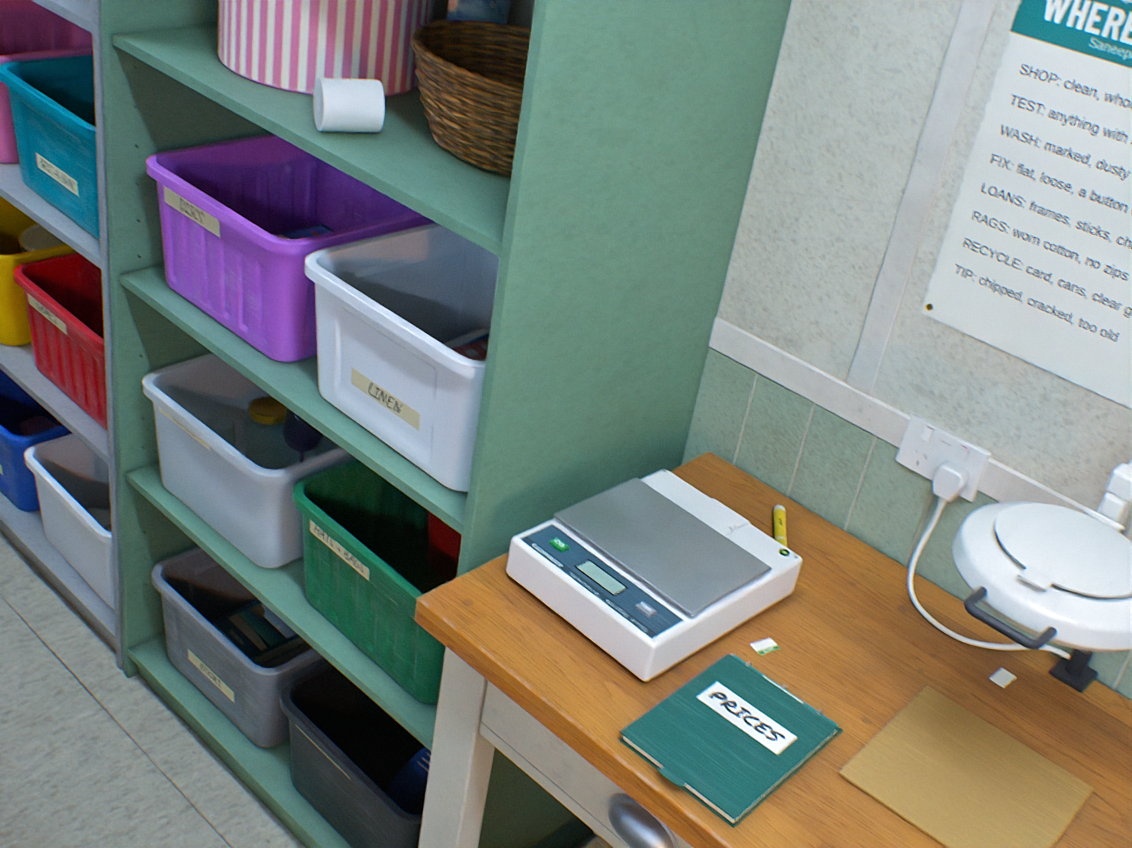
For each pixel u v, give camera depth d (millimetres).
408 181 1585
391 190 1570
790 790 1347
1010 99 1466
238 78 1828
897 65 1552
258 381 1914
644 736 1363
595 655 1484
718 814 1301
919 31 1520
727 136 1656
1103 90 1392
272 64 1797
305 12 1751
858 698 1488
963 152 1525
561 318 1571
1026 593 1176
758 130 1705
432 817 1703
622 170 1524
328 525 1929
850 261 1675
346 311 1763
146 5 1938
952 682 1538
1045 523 1254
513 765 2035
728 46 1567
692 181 1645
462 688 1567
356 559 1925
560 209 1471
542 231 1465
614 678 1455
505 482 1646
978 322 1572
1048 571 1187
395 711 1914
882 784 1369
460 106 1605
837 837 1301
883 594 1670
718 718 1403
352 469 2075
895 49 1547
